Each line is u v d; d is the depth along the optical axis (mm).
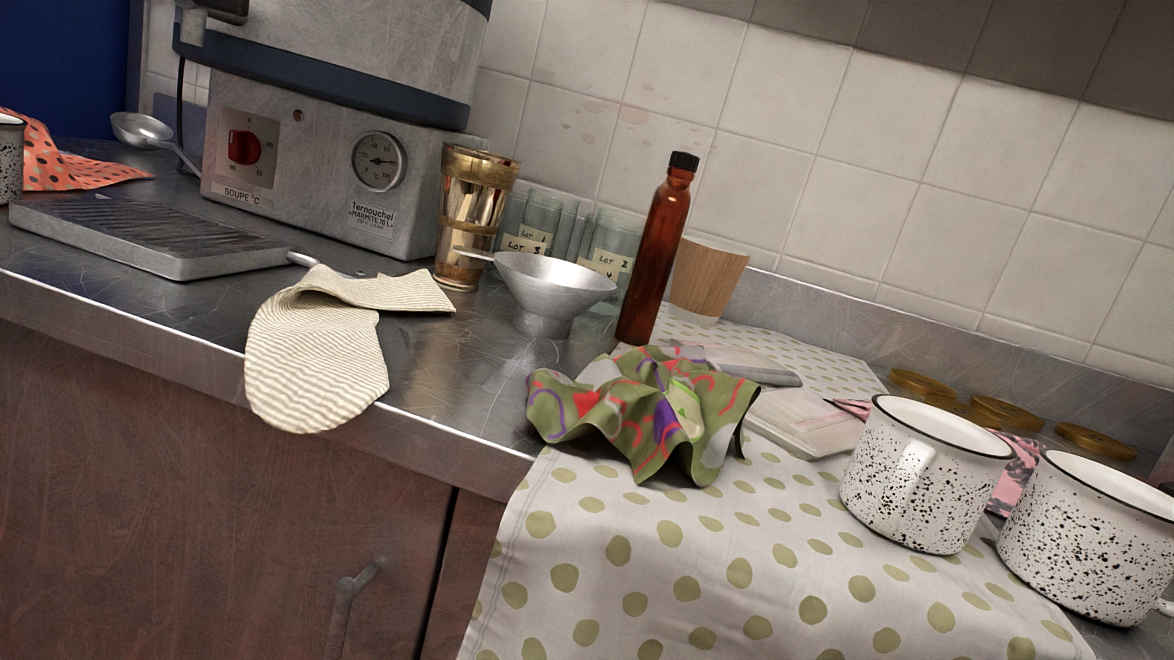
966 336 909
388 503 444
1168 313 862
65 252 520
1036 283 889
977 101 856
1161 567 367
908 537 404
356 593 431
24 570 542
